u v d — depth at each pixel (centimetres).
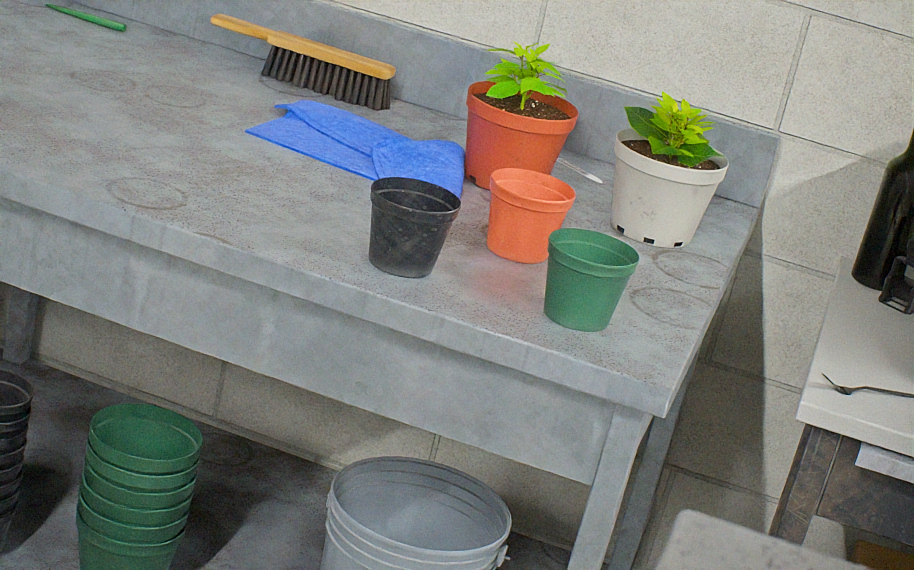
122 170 241.0
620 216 257.3
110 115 260.7
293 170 254.8
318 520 298.6
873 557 269.1
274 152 260.3
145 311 235.4
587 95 286.6
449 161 262.2
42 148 242.4
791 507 231.9
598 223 260.2
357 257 229.4
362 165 261.6
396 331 224.6
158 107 268.4
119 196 232.0
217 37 304.5
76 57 283.0
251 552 284.8
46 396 318.9
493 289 228.6
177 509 257.7
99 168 239.9
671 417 290.0
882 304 264.3
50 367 329.6
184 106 271.4
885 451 224.0
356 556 242.4
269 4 300.0
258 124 270.6
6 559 267.8
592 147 288.4
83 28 298.5
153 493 253.8
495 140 260.1
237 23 294.2
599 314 220.7
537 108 266.5
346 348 227.4
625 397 212.7
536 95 272.4
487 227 249.3
